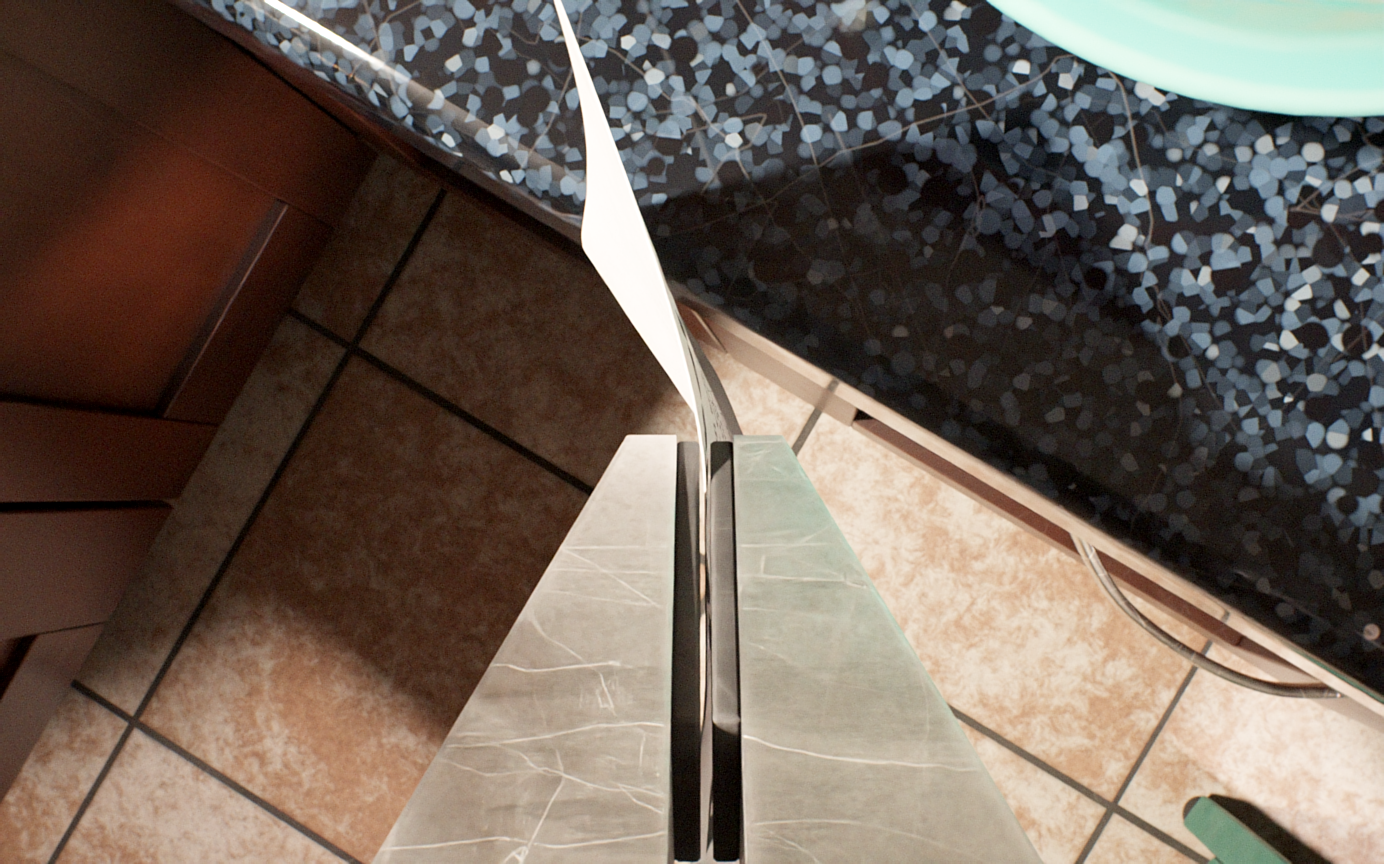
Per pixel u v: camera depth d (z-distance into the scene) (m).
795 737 0.101
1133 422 0.207
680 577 0.116
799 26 0.212
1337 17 0.179
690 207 0.212
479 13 0.216
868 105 0.211
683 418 1.131
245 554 1.153
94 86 0.696
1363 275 0.205
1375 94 0.171
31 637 0.958
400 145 0.900
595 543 0.117
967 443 0.210
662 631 0.109
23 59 0.639
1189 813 1.070
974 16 0.210
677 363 0.211
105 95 0.708
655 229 0.213
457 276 1.147
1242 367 0.206
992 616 1.108
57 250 0.757
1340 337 0.205
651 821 0.095
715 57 0.213
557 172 0.214
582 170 0.214
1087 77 0.209
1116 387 0.207
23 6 0.620
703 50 0.213
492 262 1.146
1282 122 0.207
